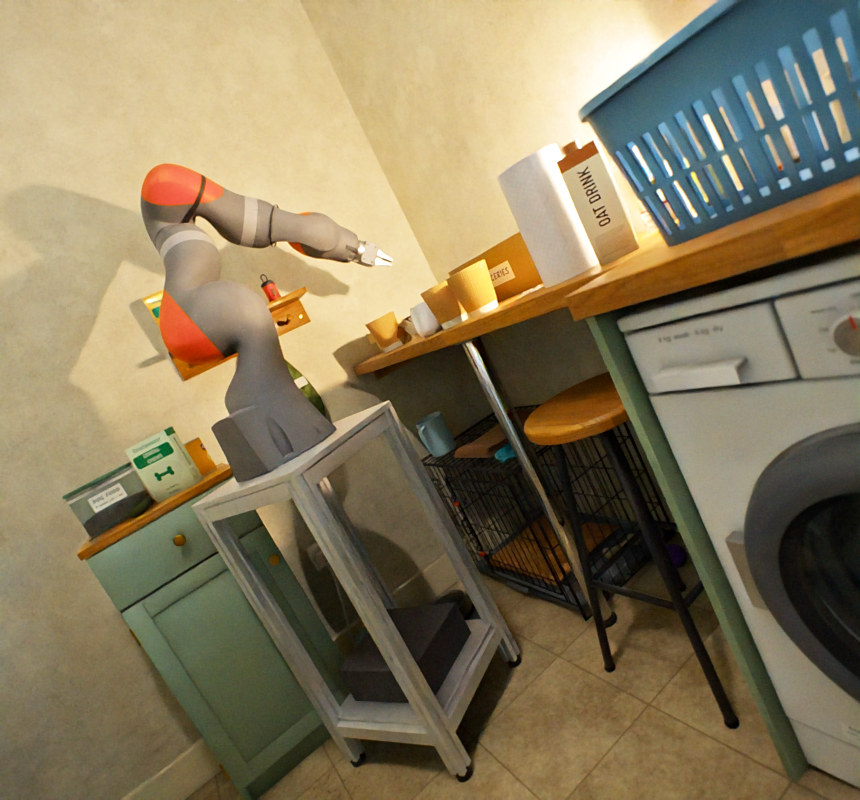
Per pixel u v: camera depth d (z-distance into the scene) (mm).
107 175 1689
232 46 1879
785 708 905
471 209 1801
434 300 1396
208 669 1451
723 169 623
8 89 1590
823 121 532
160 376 1721
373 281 2058
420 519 2087
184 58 1808
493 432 1826
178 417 1737
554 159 1000
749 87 559
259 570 1523
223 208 1463
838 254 549
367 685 1399
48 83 1634
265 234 1532
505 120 1509
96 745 1591
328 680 1589
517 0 1305
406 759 1394
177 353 1248
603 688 1306
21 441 1555
